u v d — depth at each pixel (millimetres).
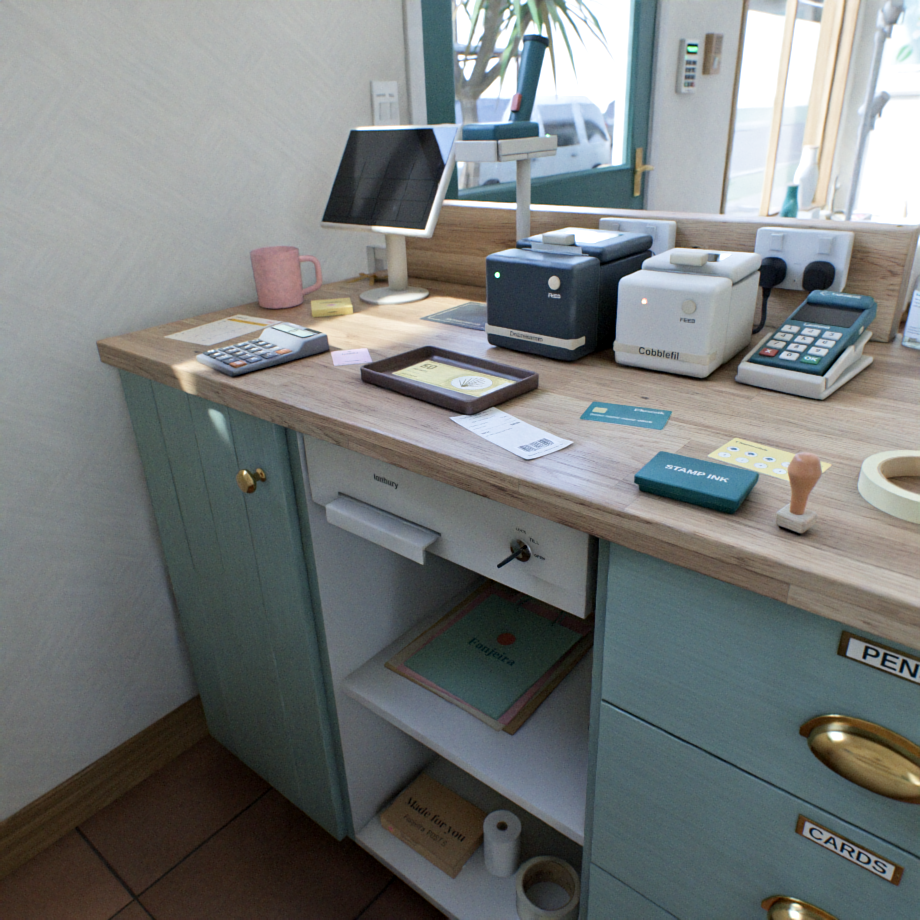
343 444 799
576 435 724
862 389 807
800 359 796
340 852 1337
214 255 1341
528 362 938
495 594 1268
